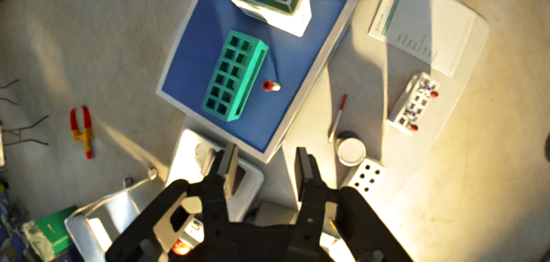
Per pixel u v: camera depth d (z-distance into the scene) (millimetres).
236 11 391
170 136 1648
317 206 96
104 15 1653
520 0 794
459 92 475
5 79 2705
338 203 109
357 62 541
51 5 1908
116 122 1811
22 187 3200
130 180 1854
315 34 362
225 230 82
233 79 355
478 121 1033
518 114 934
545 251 943
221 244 75
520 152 960
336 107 579
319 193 109
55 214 2080
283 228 91
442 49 466
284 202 673
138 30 1566
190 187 116
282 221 586
